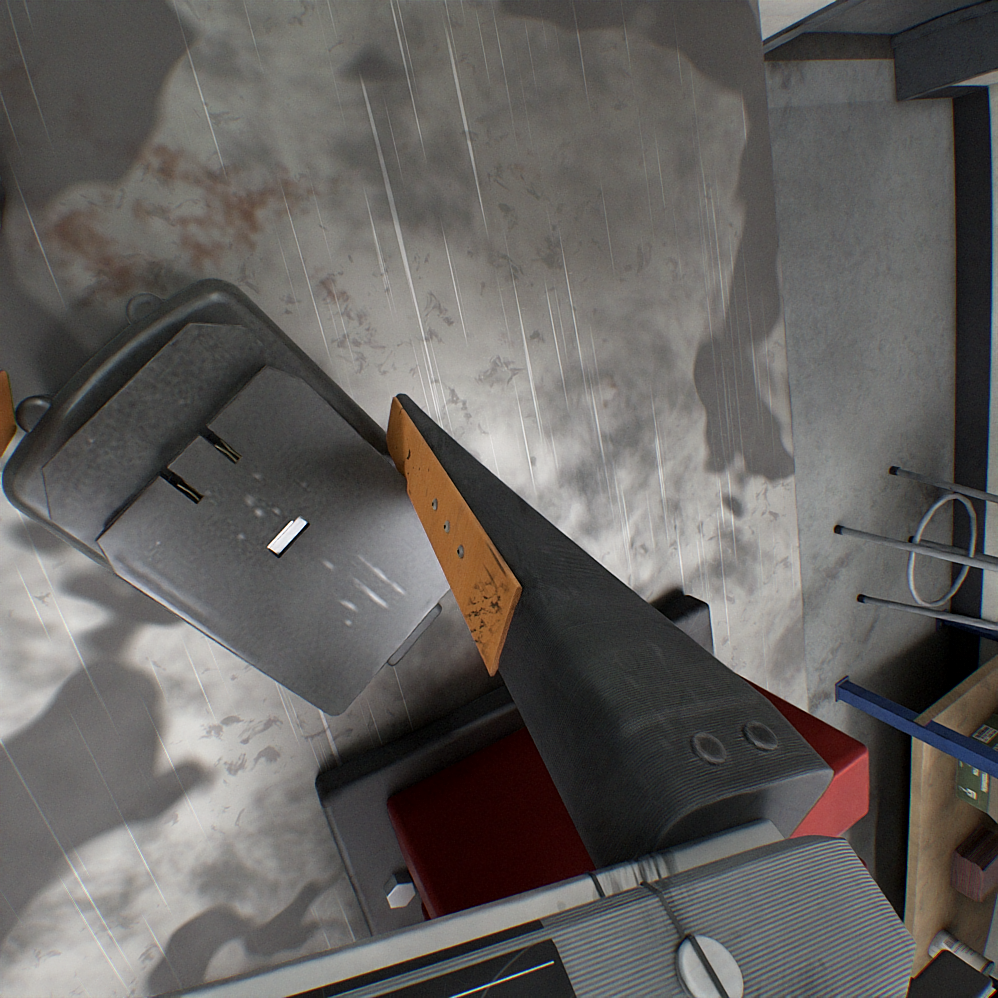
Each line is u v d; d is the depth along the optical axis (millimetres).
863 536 1708
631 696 80
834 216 1551
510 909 60
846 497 1778
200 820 198
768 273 266
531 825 185
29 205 151
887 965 53
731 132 244
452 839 186
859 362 1697
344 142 181
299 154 176
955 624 2130
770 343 274
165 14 156
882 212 1632
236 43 164
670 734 75
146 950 198
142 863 192
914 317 1775
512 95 201
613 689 81
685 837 70
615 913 52
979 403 1885
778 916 55
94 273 160
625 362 240
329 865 222
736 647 301
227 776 200
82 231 157
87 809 182
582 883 63
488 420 219
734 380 268
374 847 212
